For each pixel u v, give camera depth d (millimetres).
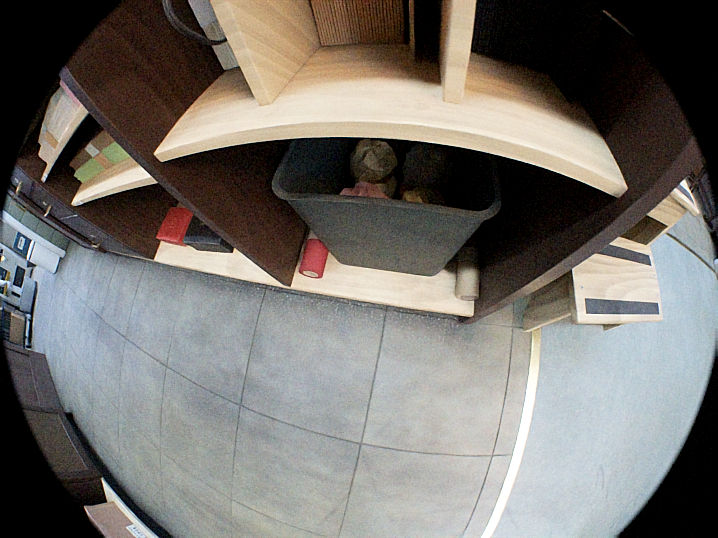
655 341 398
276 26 105
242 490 456
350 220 312
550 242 205
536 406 453
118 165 235
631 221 97
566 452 383
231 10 64
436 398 503
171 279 703
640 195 75
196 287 676
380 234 337
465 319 513
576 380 449
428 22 194
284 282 496
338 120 121
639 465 241
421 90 125
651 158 57
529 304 507
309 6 125
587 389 431
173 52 117
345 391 535
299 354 575
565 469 362
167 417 542
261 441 507
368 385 534
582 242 149
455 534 358
